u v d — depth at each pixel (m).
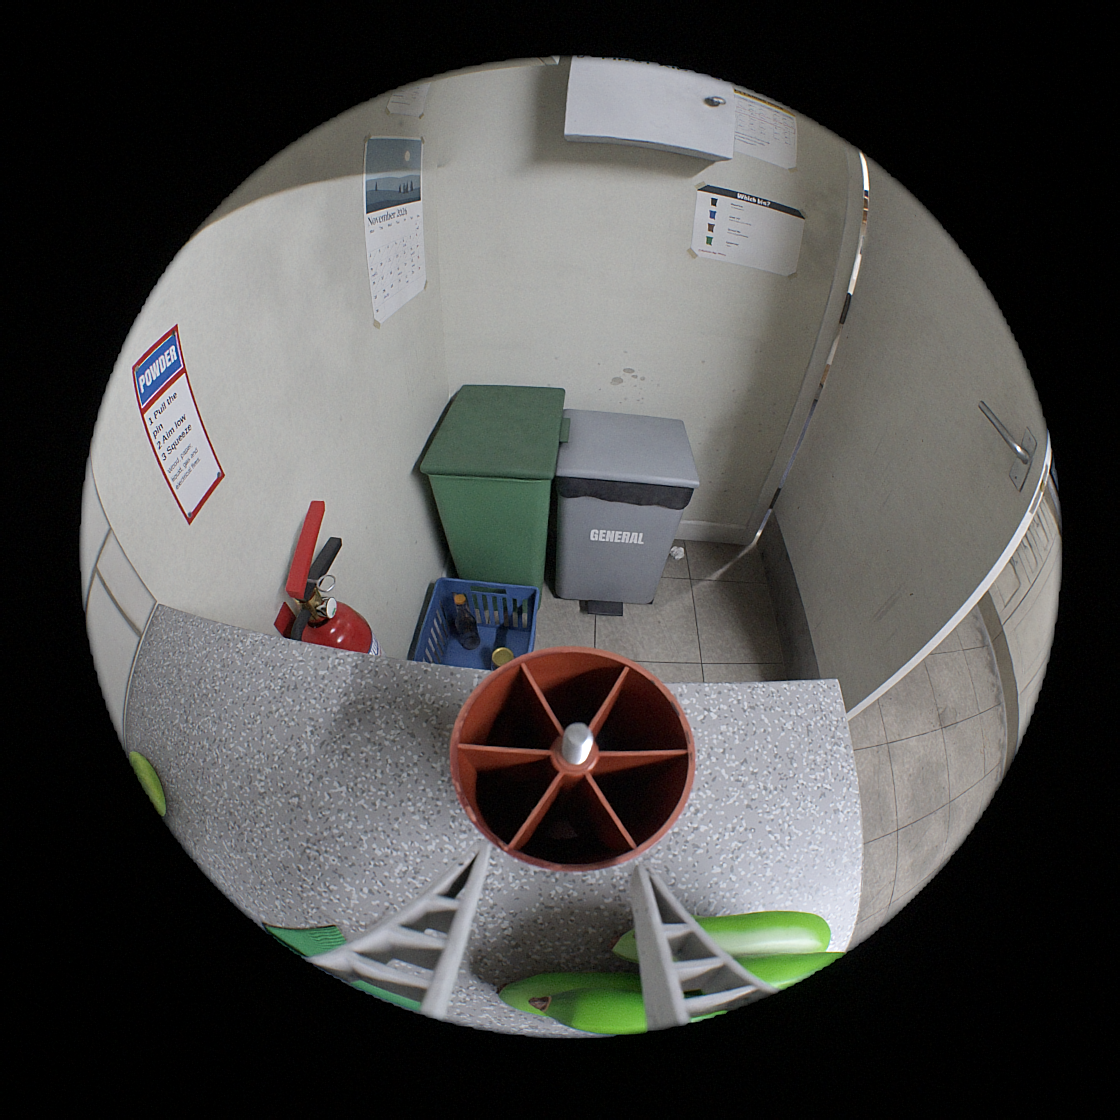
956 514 0.575
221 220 0.207
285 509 0.517
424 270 0.861
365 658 0.269
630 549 1.197
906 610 0.715
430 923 0.065
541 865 0.102
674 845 0.200
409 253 0.755
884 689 0.772
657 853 0.197
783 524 1.399
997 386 0.404
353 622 0.523
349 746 0.226
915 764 0.990
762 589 1.492
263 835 0.171
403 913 0.058
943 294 0.496
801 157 0.607
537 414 1.085
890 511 0.804
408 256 0.755
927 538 0.666
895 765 1.003
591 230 0.877
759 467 1.382
